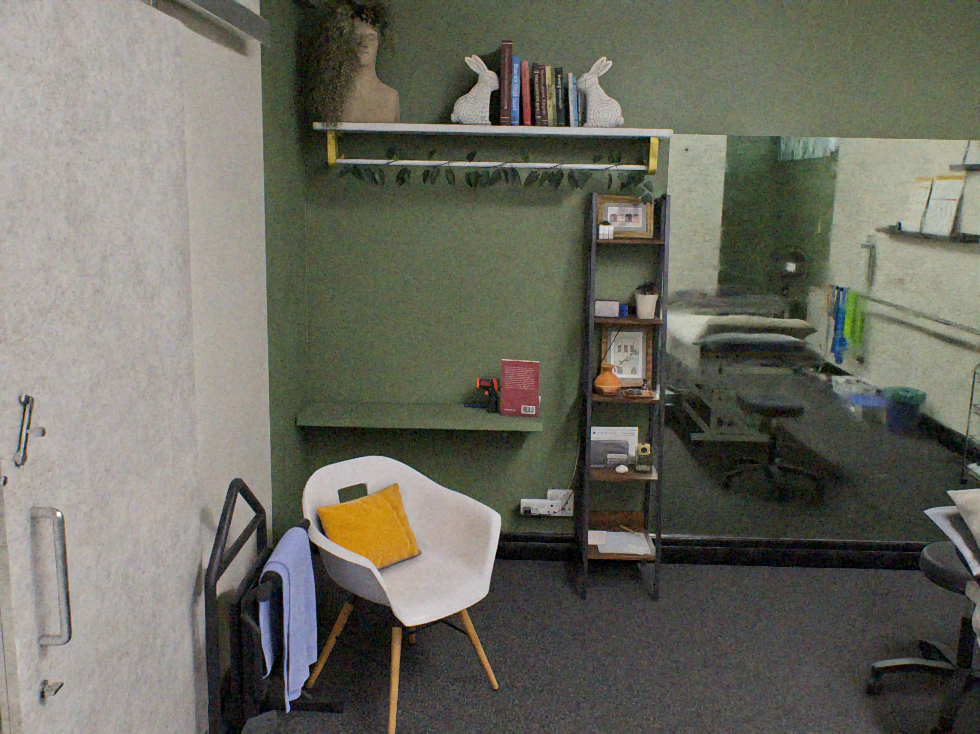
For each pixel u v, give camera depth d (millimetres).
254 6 3194
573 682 3287
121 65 1936
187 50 2539
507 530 4345
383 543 3169
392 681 2929
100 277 1859
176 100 2262
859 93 3956
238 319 3090
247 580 2651
